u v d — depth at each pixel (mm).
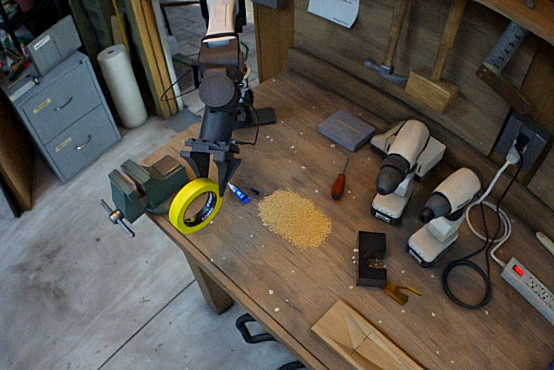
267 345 1771
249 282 886
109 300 1869
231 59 595
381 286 869
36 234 2046
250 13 2969
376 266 896
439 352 816
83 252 1981
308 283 882
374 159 1022
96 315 1839
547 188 825
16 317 1844
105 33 1973
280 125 1077
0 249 2021
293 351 839
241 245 922
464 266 894
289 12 1010
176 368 1736
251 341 1691
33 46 1426
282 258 907
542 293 827
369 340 811
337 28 937
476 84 774
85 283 1909
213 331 1800
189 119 2341
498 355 809
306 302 866
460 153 961
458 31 690
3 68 2613
